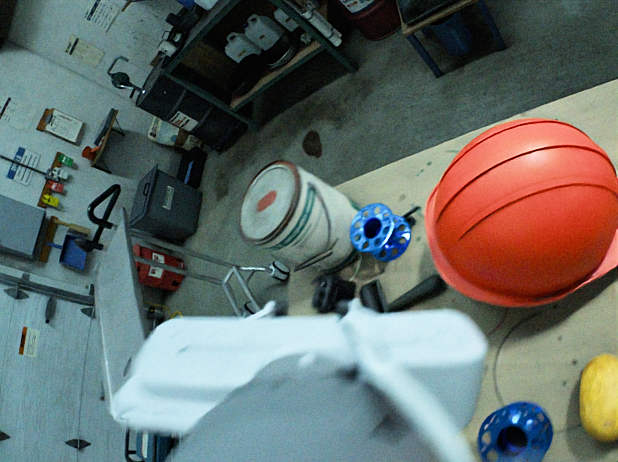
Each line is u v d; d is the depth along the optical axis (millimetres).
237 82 2457
